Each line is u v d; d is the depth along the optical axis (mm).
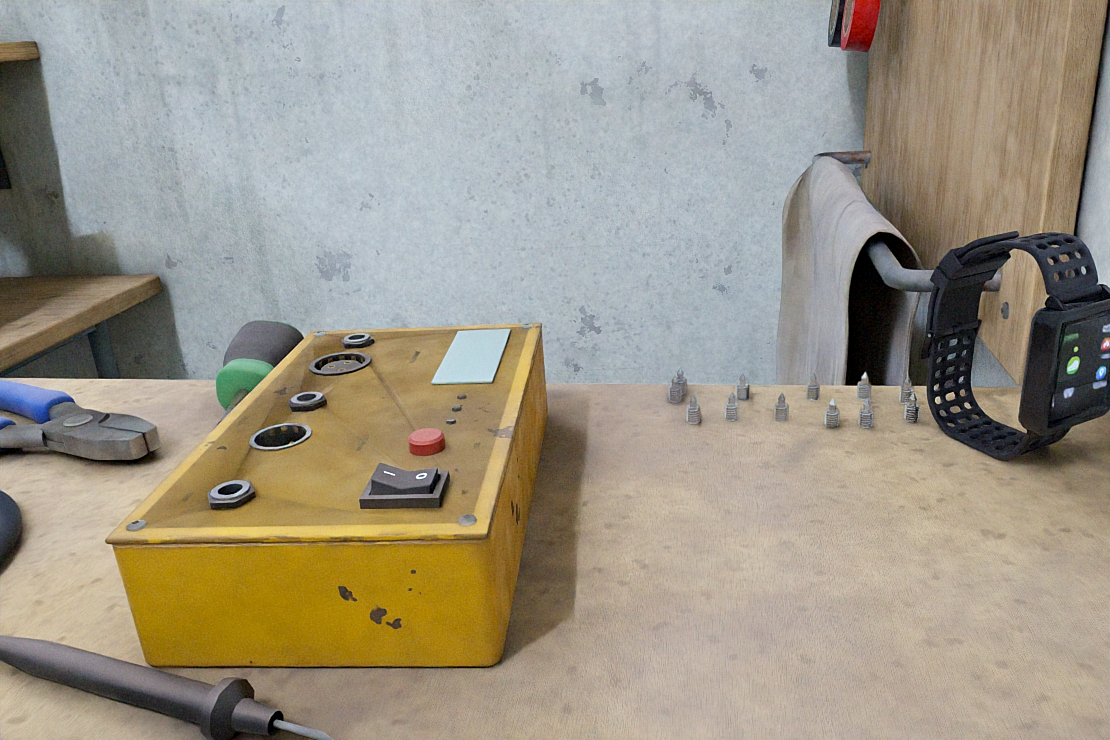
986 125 483
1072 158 389
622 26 919
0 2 1023
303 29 976
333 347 358
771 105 923
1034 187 408
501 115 974
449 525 223
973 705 212
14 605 275
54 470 364
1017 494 300
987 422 349
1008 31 445
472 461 256
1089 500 294
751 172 951
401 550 222
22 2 1019
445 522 225
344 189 1037
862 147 923
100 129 1061
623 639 243
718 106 932
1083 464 317
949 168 561
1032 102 411
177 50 1009
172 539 226
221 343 1143
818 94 911
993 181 470
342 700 227
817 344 687
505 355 337
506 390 304
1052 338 285
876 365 653
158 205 1085
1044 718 206
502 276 1043
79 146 1074
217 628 235
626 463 339
